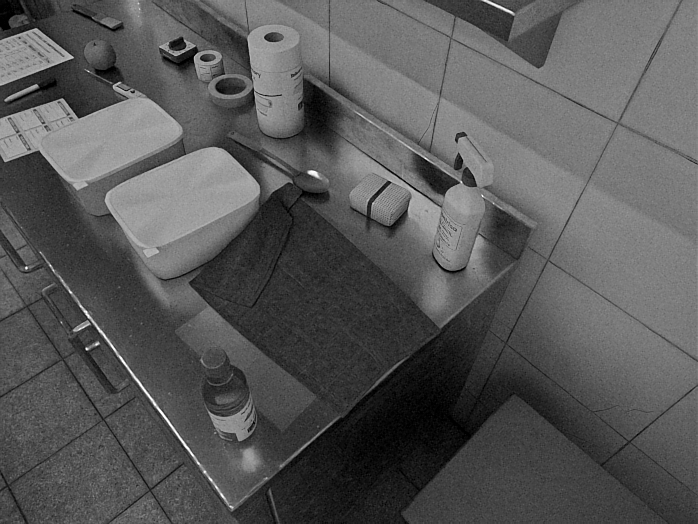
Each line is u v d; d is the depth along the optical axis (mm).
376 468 1332
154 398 850
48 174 1169
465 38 934
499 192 1067
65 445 1696
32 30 1539
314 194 1153
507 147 991
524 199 1027
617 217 897
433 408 1391
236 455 797
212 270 1000
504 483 1077
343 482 1162
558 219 992
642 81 752
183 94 1370
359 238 1076
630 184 848
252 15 1394
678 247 845
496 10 553
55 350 1904
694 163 759
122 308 956
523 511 1046
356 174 1197
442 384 1286
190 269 1007
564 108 863
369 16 1080
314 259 1034
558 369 1224
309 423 831
